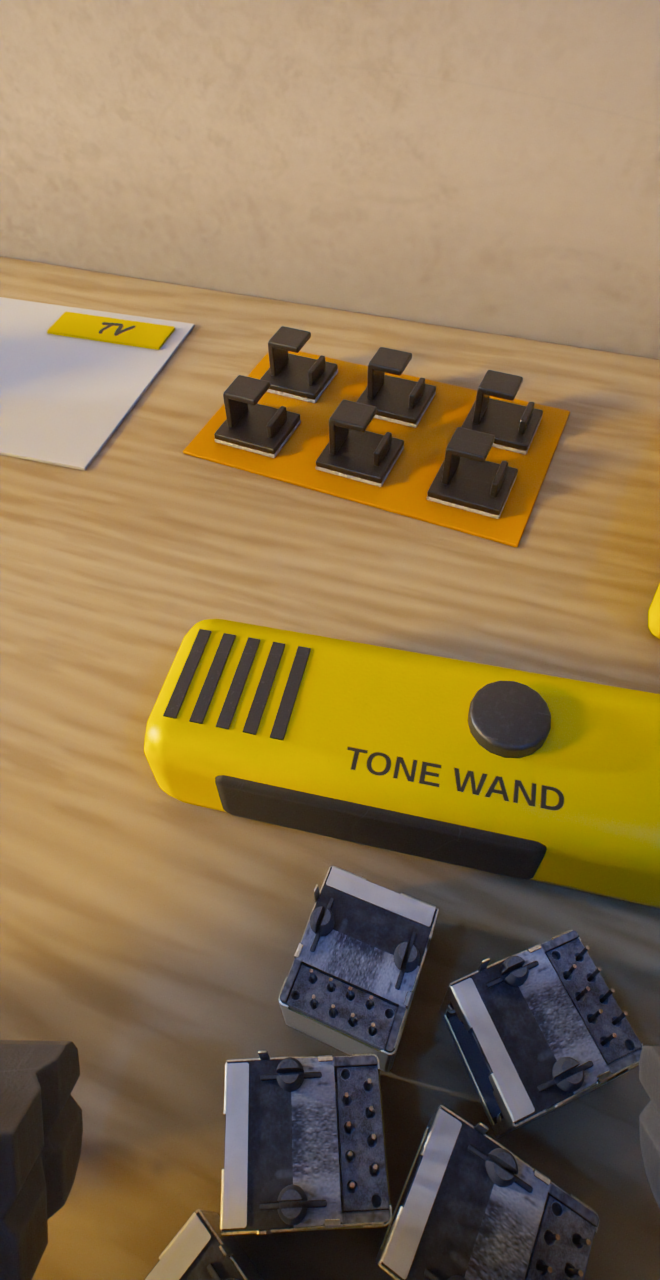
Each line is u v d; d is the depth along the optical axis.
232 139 0.253
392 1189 0.107
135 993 0.125
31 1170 0.081
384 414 0.217
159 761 0.131
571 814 0.117
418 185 0.242
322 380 0.227
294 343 0.219
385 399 0.220
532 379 0.229
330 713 0.130
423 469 0.204
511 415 0.212
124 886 0.137
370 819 0.124
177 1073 0.118
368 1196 0.095
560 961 0.111
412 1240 0.091
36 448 0.218
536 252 0.244
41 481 0.210
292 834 0.142
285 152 0.250
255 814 0.135
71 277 0.285
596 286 0.245
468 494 0.192
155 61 0.244
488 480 0.195
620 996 0.122
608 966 0.124
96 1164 0.111
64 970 0.128
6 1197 0.074
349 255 0.268
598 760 0.121
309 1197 0.094
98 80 0.256
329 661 0.136
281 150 0.250
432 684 0.132
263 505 0.199
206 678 0.135
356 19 0.216
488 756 0.123
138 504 0.202
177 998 0.124
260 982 0.125
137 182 0.277
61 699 0.163
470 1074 0.114
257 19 0.225
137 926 0.132
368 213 0.254
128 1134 0.113
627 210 0.226
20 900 0.136
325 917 0.112
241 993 0.125
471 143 0.228
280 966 0.127
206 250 0.287
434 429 0.215
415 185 0.242
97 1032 0.122
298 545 0.189
